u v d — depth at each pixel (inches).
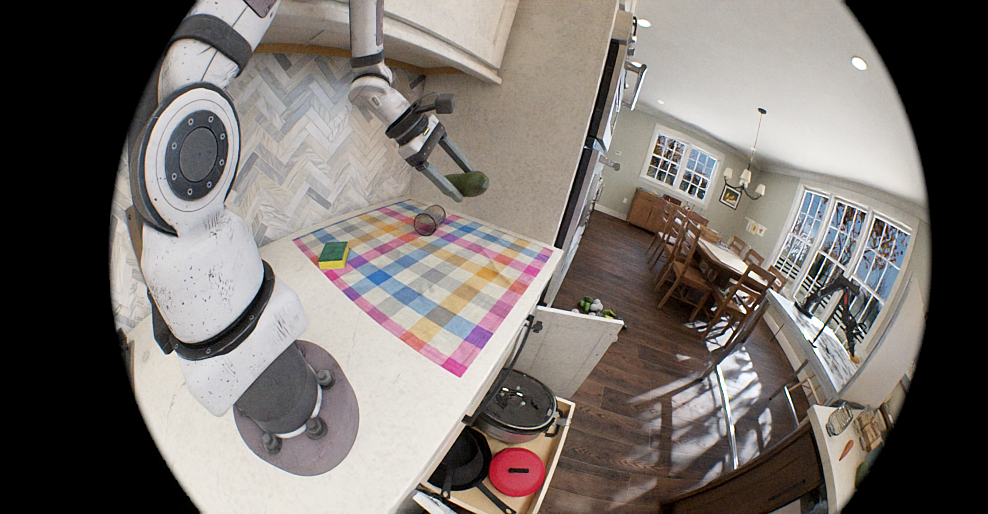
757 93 49.01
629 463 32.43
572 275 96.69
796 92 28.05
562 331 32.77
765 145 89.64
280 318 3.93
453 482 21.48
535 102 22.98
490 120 25.61
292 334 4.38
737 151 138.71
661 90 109.23
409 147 11.72
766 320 96.05
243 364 2.51
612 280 100.48
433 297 16.25
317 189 19.06
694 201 175.49
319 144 17.05
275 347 3.71
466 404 10.02
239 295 2.77
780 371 55.94
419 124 11.47
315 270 14.64
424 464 6.75
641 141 176.62
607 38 17.01
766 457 10.64
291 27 5.47
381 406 8.43
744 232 152.33
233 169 2.37
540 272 22.78
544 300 34.39
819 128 30.54
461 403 9.97
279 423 3.67
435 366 11.48
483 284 19.05
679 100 110.76
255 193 11.91
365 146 22.96
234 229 2.60
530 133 24.65
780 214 103.12
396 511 8.87
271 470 2.78
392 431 7.56
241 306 2.81
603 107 22.05
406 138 11.60
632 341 67.51
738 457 27.53
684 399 47.85
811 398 34.43
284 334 4.07
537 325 32.38
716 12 24.52
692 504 16.11
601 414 43.62
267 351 3.40
